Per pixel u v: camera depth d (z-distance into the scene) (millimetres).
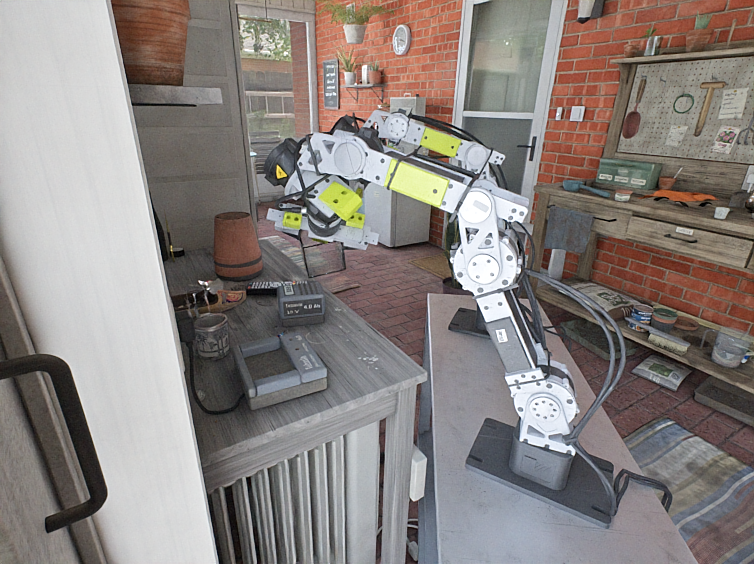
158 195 1400
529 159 3021
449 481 659
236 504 959
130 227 335
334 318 1022
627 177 2301
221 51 1354
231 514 1414
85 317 340
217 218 1180
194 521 466
